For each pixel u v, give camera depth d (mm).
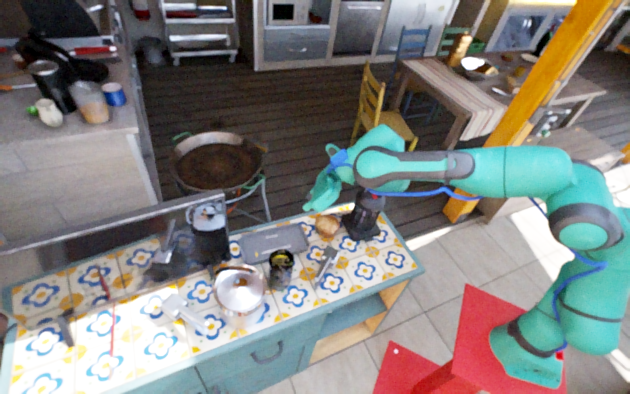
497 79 2805
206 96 3297
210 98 3285
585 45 1575
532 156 615
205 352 938
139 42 3482
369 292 1147
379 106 2231
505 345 987
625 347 2044
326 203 826
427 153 671
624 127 4227
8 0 1636
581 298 727
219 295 923
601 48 6393
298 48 3818
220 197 859
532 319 897
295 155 2862
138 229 795
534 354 922
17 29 1728
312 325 1131
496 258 2389
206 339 959
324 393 1624
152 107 3038
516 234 2590
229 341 965
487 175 644
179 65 3610
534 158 612
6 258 673
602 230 562
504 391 948
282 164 2758
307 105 3460
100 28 1987
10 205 1473
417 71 2668
